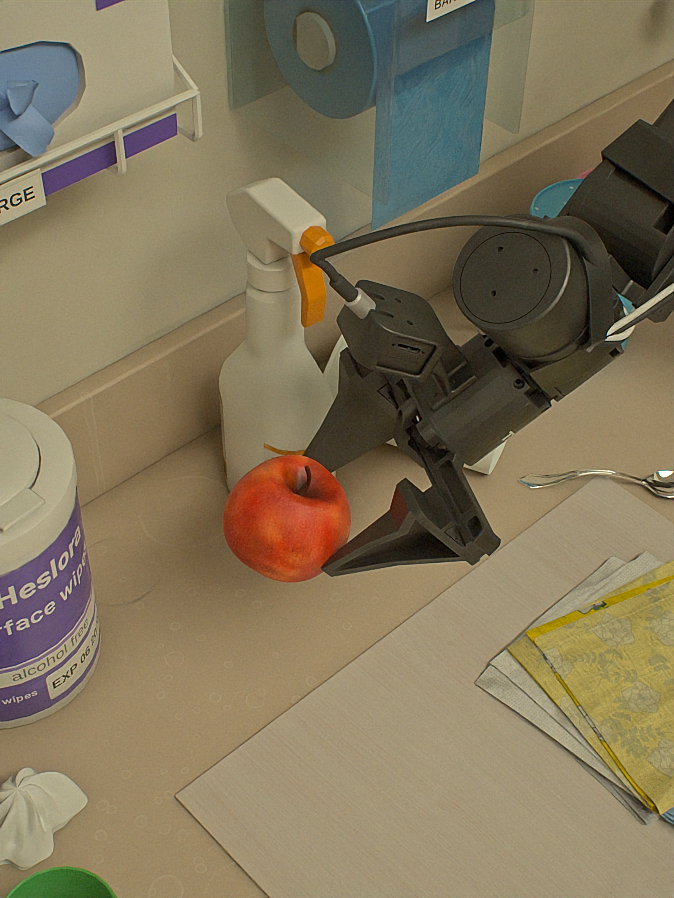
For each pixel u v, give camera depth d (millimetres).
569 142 1171
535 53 1098
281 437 881
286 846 785
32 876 699
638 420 1049
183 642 892
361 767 823
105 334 923
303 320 817
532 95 1128
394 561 743
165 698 861
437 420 726
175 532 961
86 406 919
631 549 951
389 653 884
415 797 809
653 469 1011
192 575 933
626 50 1193
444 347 685
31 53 651
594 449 1026
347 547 739
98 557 943
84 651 844
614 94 1204
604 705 837
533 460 1016
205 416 1019
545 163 1162
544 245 654
